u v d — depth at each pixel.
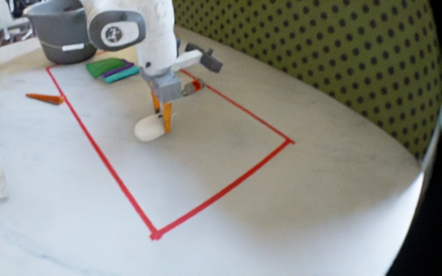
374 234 0.272
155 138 0.631
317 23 0.660
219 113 0.689
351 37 0.559
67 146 0.632
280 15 0.785
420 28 0.292
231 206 0.438
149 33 0.483
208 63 0.545
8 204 0.484
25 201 0.491
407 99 0.397
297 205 0.405
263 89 0.768
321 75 0.700
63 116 0.744
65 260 0.378
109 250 0.392
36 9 1.076
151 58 0.512
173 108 0.731
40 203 0.486
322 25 0.645
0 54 1.257
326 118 0.603
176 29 1.323
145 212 0.454
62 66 1.044
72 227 0.436
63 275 0.354
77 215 0.459
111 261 0.374
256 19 0.891
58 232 0.427
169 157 0.571
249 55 0.984
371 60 0.510
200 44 1.124
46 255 0.386
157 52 0.502
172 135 0.634
